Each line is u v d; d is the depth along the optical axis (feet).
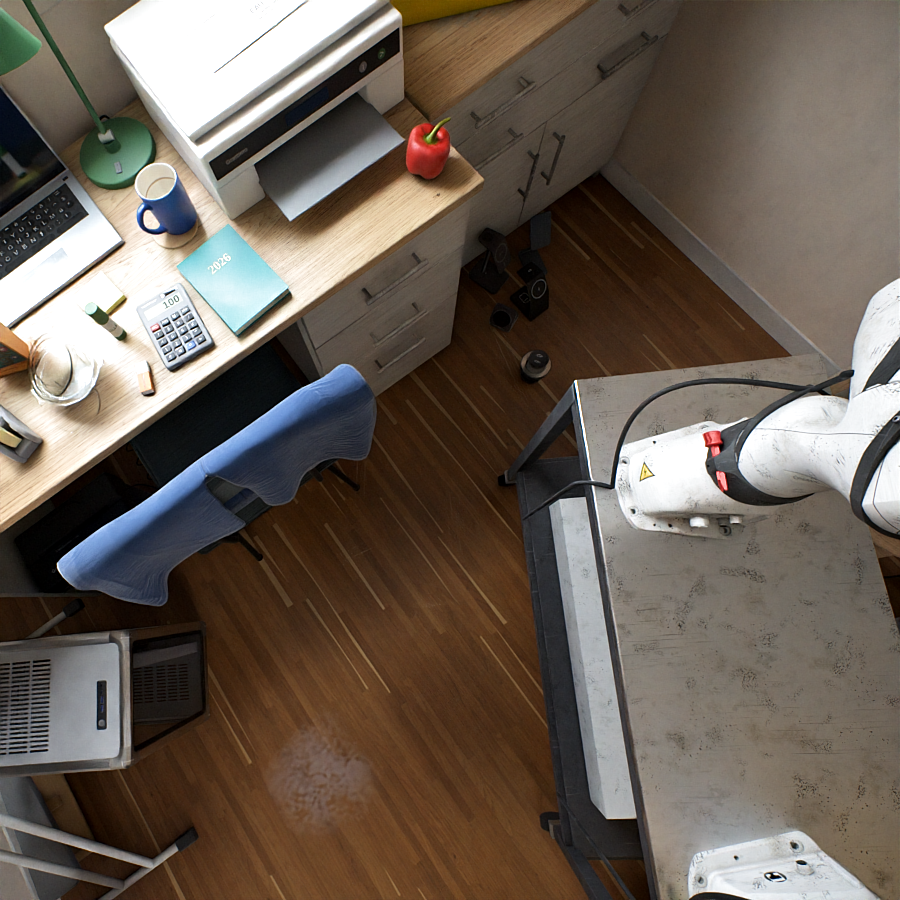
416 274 3.758
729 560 2.533
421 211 3.123
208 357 3.095
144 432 4.096
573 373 5.300
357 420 2.711
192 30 2.875
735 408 2.672
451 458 5.274
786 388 2.049
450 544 5.107
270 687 5.037
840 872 2.095
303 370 5.415
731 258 5.027
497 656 4.853
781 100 3.924
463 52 3.390
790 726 2.367
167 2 2.947
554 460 4.482
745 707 2.402
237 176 3.020
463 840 4.583
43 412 3.154
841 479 1.627
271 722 4.971
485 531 5.092
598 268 5.491
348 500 5.312
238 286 3.099
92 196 3.432
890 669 2.368
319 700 4.960
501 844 4.543
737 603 2.492
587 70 3.991
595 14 3.553
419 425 5.381
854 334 4.501
